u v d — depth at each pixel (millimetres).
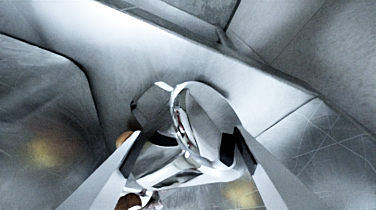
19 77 86
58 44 112
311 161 109
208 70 115
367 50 124
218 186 234
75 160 162
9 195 93
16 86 83
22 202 107
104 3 88
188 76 122
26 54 100
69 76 113
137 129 202
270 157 60
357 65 128
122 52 111
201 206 272
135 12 96
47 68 101
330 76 148
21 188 101
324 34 170
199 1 705
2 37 103
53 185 138
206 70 115
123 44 106
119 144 170
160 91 139
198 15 751
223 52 106
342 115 100
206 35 620
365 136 85
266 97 130
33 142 97
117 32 99
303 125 125
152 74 124
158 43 102
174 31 98
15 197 99
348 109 124
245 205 162
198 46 101
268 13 329
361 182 81
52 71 102
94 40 106
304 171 112
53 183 137
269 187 51
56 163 130
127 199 455
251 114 151
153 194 345
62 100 110
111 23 95
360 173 82
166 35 97
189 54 106
